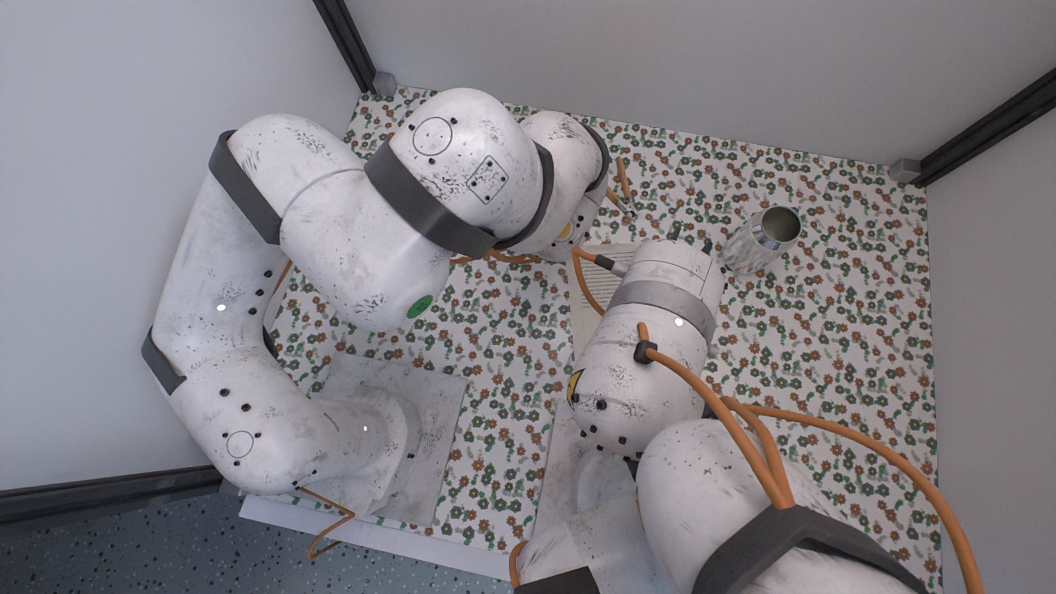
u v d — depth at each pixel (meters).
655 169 0.701
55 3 0.322
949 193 0.641
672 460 0.188
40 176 0.333
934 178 0.664
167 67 0.412
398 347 0.626
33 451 0.364
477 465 0.581
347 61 0.682
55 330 0.363
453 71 0.696
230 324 0.341
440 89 0.742
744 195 0.687
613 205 0.684
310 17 0.589
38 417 0.363
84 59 0.346
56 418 0.377
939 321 0.615
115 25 0.363
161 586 1.272
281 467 0.317
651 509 0.187
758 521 0.150
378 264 0.231
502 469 0.579
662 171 0.700
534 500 0.568
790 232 0.583
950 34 0.486
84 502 0.392
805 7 0.491
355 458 0.428
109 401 0.420
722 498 0.167
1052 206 0.497
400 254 0.232
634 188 0.692
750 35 0.536
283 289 0.645
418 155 0.221
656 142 0.715
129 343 0.428
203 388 0.322
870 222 0.672
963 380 0.562
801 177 0.695
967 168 0.618
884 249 0.659
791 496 0.153
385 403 0.522
